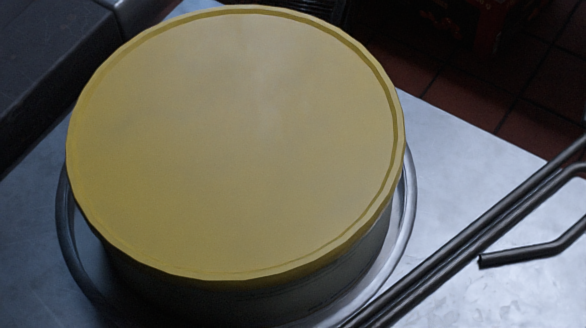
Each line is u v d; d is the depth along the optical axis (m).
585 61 1.624
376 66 0.402
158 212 0.361
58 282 0.399
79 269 0.401
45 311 0.390
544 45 1.648
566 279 0.393
